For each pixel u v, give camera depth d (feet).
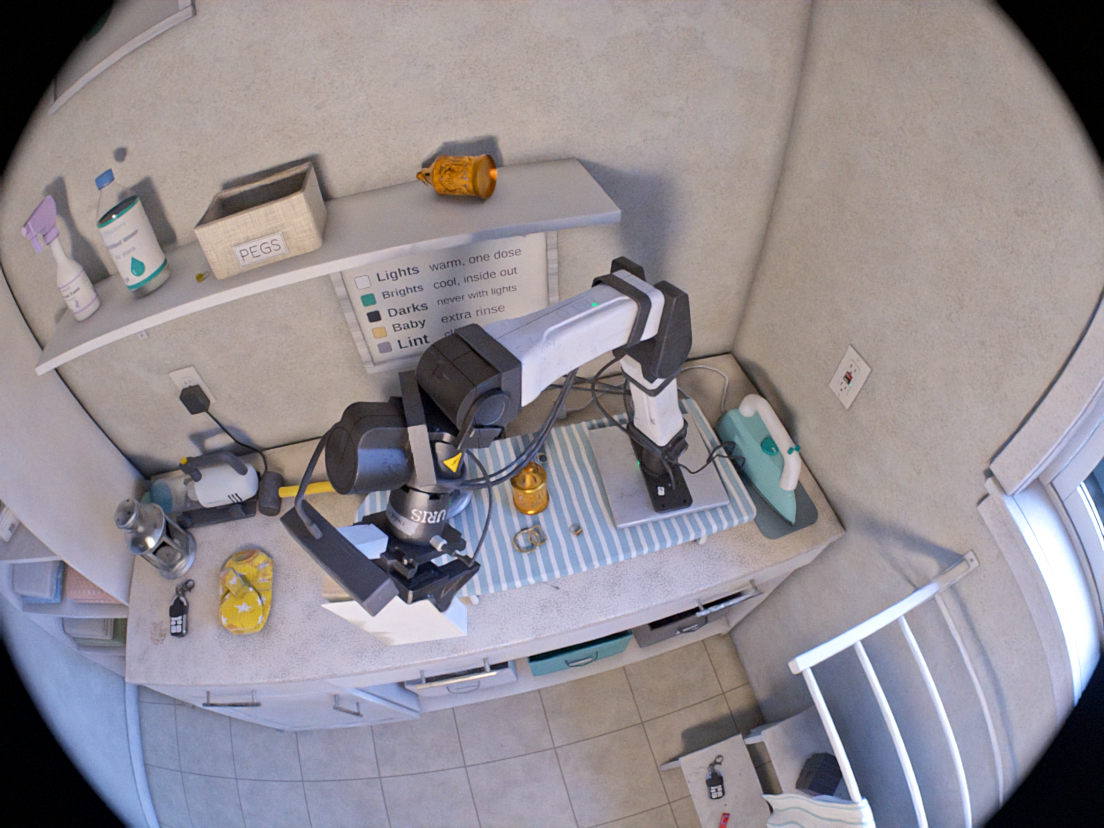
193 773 3.755
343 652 2.521
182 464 2.756
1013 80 0.978
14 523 2.033
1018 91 0.986
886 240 2.172
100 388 2.589
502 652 2.782
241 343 2.796
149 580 2.699
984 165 1.393
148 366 2.643
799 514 3.047
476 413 1.209
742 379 3.906
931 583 1.861
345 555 1.148
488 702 4.817
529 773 4.286
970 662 1.568
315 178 2.025
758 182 2.913
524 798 4.097
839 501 3.036
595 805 4.031
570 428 3.144
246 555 2.840
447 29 1.837
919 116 1.650
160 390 2.817
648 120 2.447
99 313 1.818
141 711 4.137
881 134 1.943
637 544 2.602
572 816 3.954
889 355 2.363
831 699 3.255
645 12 1.955
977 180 1.467
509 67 2.062
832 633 3.237
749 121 2.554
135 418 2.900
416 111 2.114
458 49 1.929
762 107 2.490
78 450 2.460
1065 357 1.223
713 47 2.155
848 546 2.983
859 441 2.750
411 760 4.336
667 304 1.551
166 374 2.746
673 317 1.579
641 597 2.757
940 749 1.918
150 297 1.843
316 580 2.818
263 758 4.127
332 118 2.005
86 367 2.421
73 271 1.616
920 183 1.816
